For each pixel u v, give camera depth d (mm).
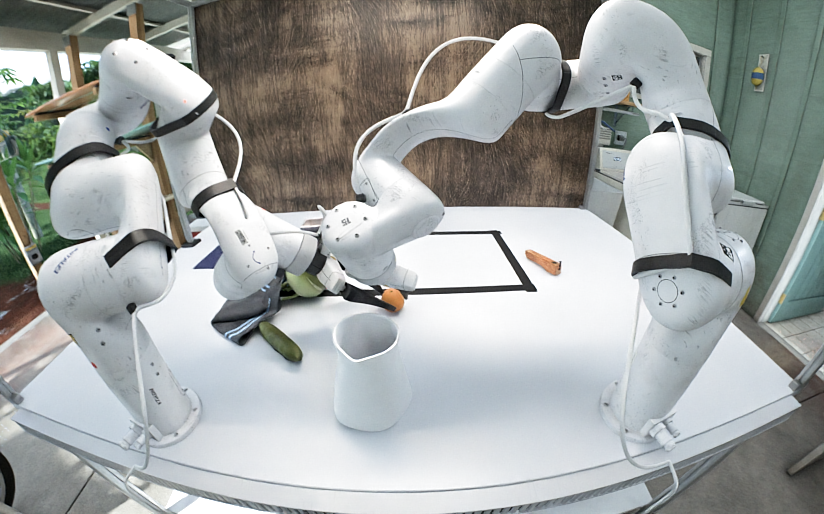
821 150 1041
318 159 1173
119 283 248
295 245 474
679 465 310
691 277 209
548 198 1263
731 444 316
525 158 1181
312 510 295
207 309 656
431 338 580
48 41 1451
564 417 402
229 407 421
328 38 949
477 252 900
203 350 532
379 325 405
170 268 843
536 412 417
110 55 242
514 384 470
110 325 278
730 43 1539
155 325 589
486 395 455
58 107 1419
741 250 218
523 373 490
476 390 465
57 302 215
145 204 283
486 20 923
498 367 506
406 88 1051
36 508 612
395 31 946
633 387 346
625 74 283
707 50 1603
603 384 448
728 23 1459
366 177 389
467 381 483
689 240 202
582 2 861
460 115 333
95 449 301
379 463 357
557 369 490
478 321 621
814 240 1215
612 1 231
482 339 572
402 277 507
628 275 758
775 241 1484
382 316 398
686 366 279
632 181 257
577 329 579
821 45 871
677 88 235
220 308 661
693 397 384
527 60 298
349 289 503
